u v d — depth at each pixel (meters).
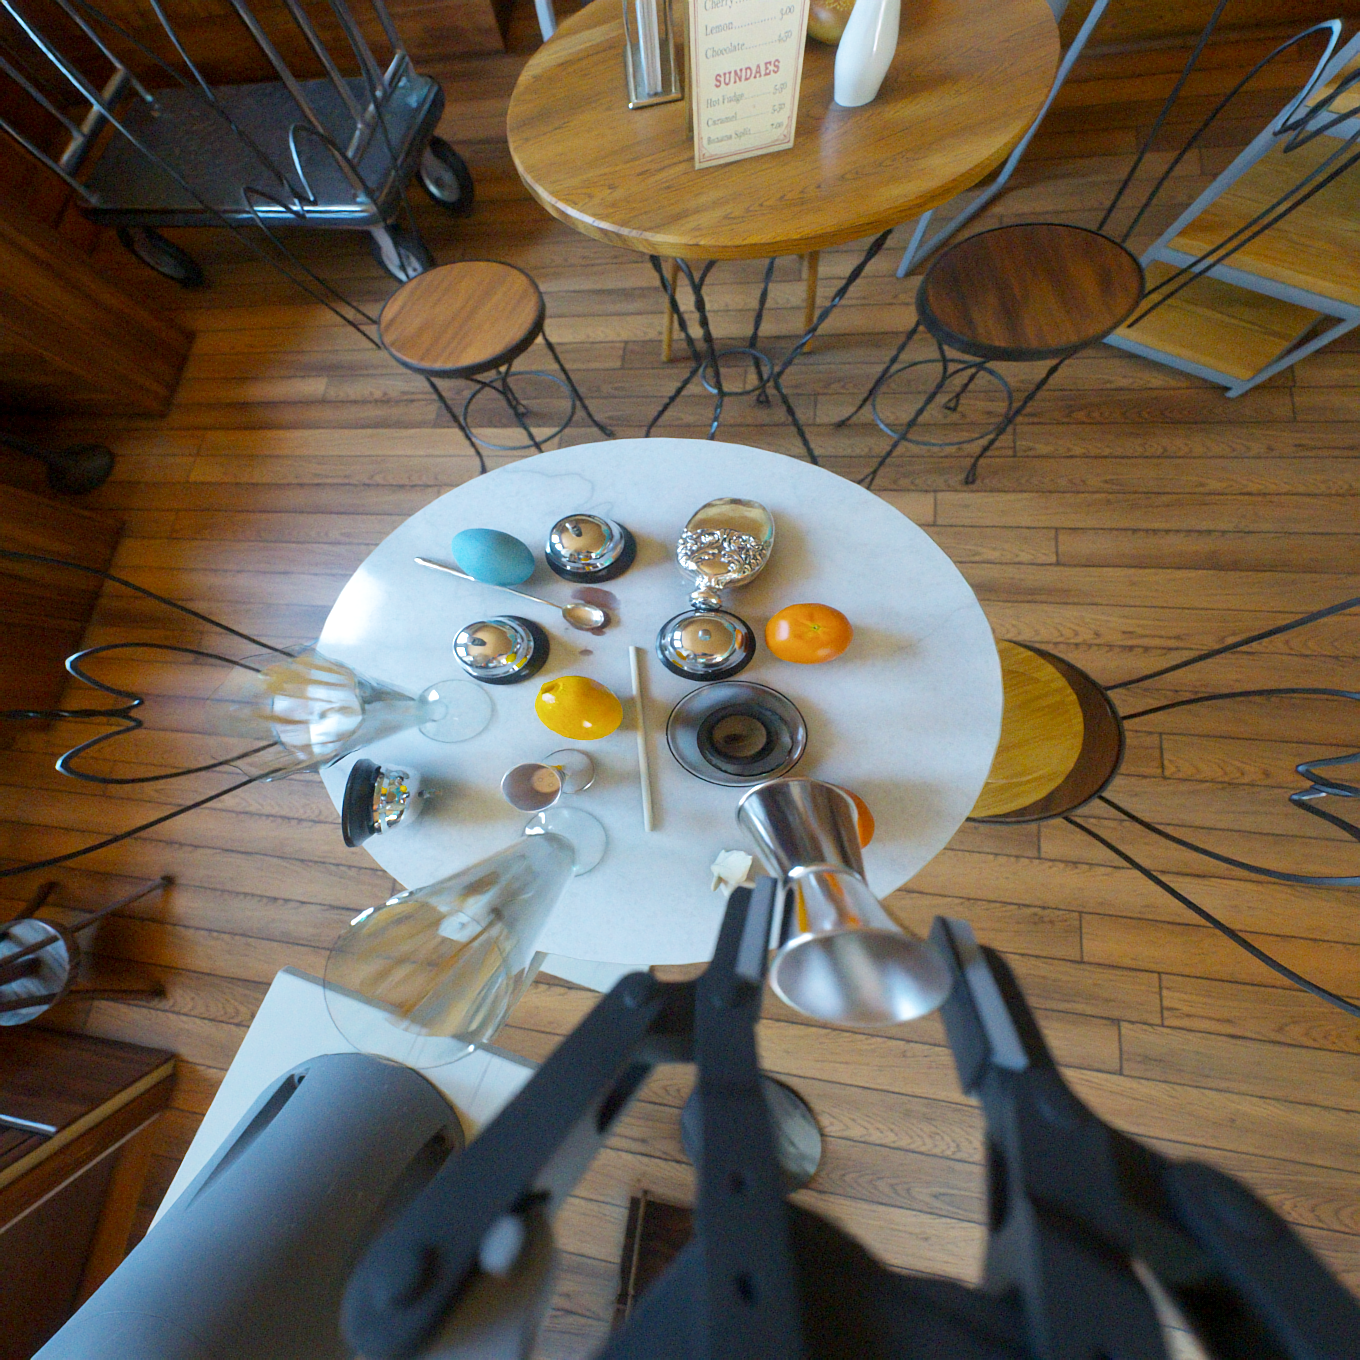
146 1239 0.298
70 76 0.450
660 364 1.281
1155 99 1.264
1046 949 0.907
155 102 1.315
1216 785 0.928
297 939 1.083
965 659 0.329
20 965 0.986
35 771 1.257
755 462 0.379
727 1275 0.052
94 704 1.277
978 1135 0.861
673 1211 0.884
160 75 1.737
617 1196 0.909
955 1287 0.054
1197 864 0.905
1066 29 1.297
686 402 1.248
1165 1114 0.836
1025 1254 0.055
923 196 0.413
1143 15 1.262
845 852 0.131
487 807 0.348
